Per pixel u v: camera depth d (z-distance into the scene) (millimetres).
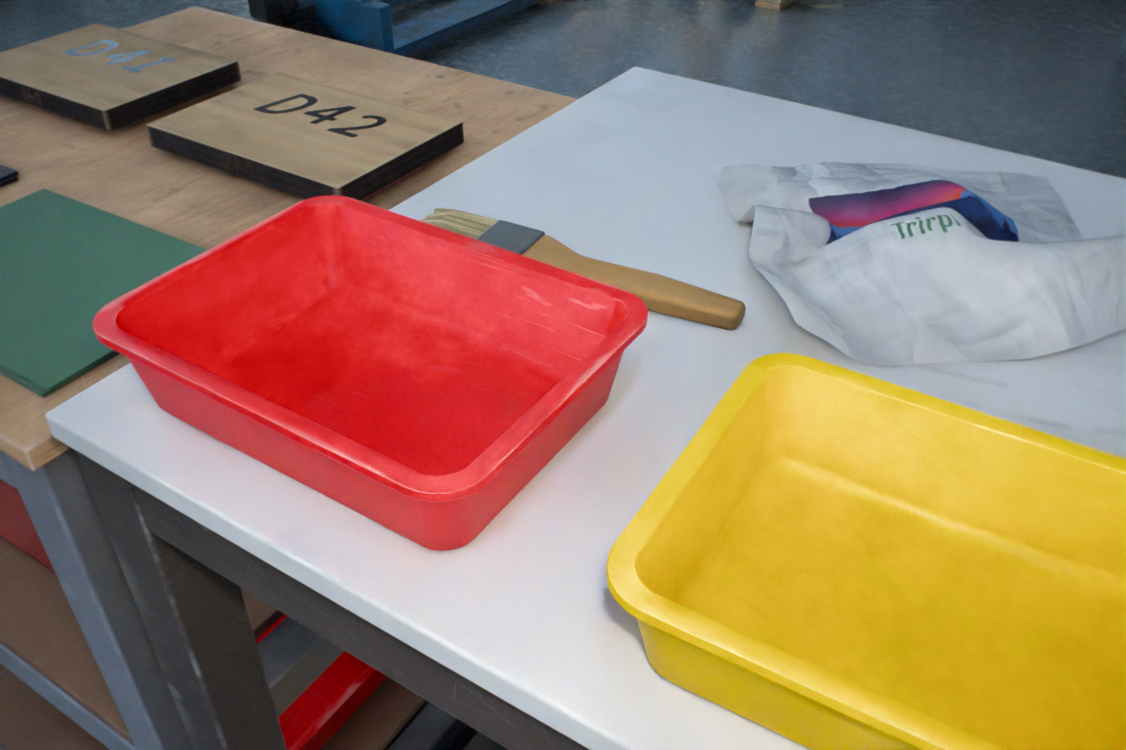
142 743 657
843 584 352
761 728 308
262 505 386
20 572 796
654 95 749
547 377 449
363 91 857
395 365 456
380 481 331
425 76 889
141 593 497
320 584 363
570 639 336
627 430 426
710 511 352
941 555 364
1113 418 437
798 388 385
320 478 374
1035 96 2916
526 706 325
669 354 473
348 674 1068
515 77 2976
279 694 738
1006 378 460
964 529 371
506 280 448
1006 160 662
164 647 521
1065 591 350
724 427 351
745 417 366
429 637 337
